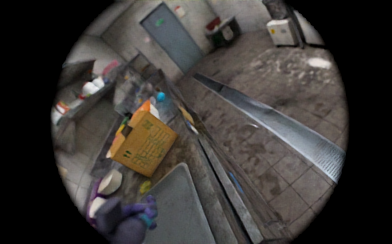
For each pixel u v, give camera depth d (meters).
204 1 3.589
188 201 0.328
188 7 3.564
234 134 1.510
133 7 3.145
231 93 2.067
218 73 2.847
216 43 4.068
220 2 3.175
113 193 0.632
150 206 0.160
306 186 0.799
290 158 0.983
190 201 0.325
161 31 3.751
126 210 0.150
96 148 0.945
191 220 0.289
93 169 0.773
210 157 0.611
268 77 1.733
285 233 0.566
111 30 3.256
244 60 2.469
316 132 0.957
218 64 3.183
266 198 0.921
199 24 3.887
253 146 1.265
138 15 3.296
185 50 4.223
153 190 0.421
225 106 1.949
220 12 3.557
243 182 0.682
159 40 3.857
